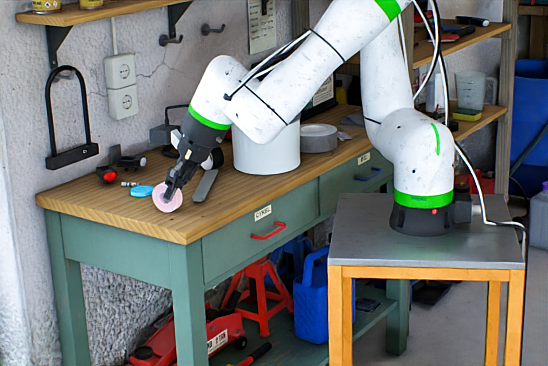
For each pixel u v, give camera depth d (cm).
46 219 231.7
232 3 283.2
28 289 232.8
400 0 188.6
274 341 281.1
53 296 240.4
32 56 222.0
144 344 259.4
